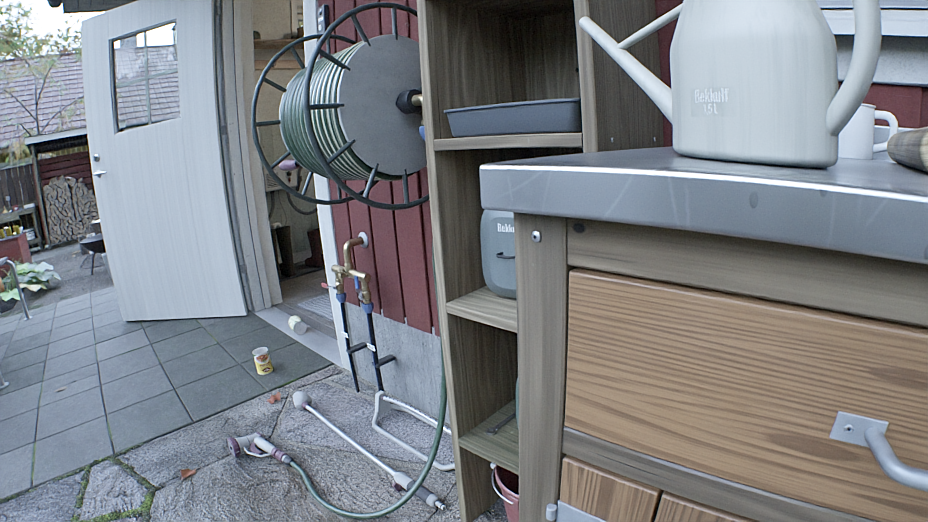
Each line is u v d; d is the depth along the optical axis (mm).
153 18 1970
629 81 626
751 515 250
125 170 2200
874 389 182
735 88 258
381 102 826
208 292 2452
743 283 233
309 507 1077
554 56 864
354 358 1805
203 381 1752
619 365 303
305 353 2029
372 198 1445
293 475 1205
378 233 1468
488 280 834
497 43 846
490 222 793
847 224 162
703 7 269
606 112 574
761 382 233
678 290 262
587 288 308
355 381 1680
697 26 276
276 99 3287
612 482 330
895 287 169
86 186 6920
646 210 236
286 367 1893
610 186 248
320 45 702
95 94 2046
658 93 381
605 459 332
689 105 305
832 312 202
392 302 1510
